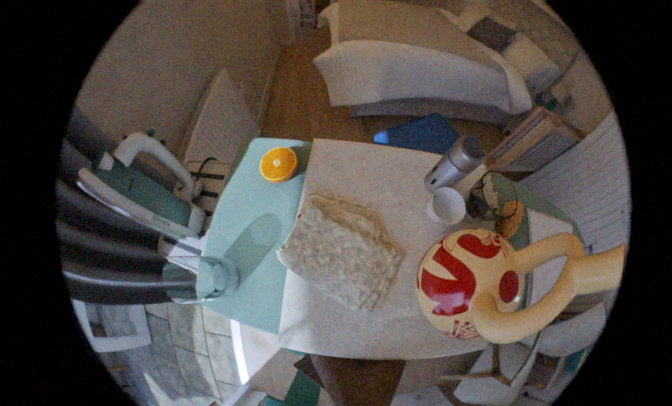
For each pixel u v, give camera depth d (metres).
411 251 0.289
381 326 0.252
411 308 0.259
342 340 0.245
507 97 1.038
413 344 0.239
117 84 0.188
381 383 0.175
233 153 0.898
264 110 1.523
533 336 0.477
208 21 0.519
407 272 0.278
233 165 0.343
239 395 0.683
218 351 0.913
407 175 0.332
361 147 0.351
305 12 1.977
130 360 0.645
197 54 0.550
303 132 1.457
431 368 0.888
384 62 0.898
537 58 0.657
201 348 0.904
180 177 0.293
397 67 0.935
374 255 0.260
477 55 0.893
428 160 0.343
